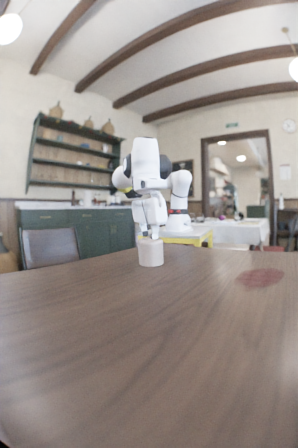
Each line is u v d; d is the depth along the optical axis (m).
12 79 1.336
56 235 0.781
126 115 3.543
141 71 2.378
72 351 0.140
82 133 2.508
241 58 1.951
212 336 0.206
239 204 10.363
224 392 0.108
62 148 2.314
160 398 0.100
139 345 0.181
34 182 1.875
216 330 0.220
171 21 1.390
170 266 0.524
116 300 0.298
